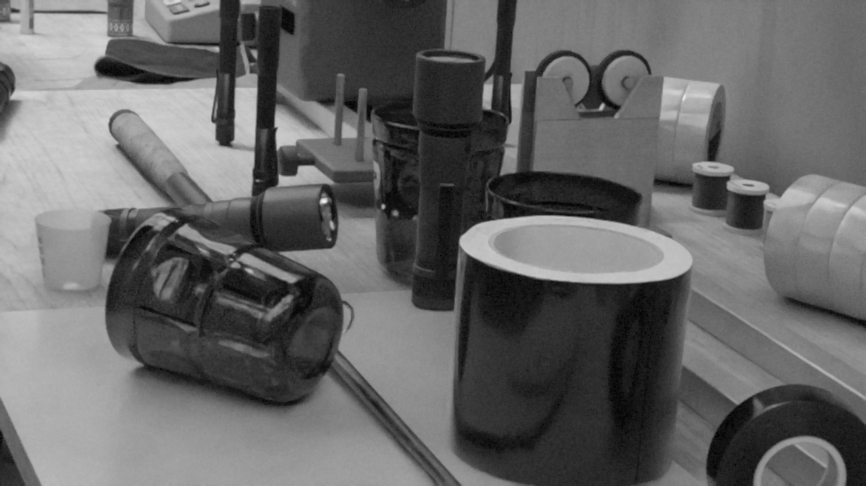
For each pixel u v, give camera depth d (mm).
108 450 922
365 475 913
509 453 912
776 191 1489
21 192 1346
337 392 1014
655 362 906
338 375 1039
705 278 1185
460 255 925
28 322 1087
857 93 1383
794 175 1464
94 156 1454
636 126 1226
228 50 1488
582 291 884
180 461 915
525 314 892
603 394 899
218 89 1500
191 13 2194
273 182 1340
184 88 1816
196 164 1451
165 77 1974
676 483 928
